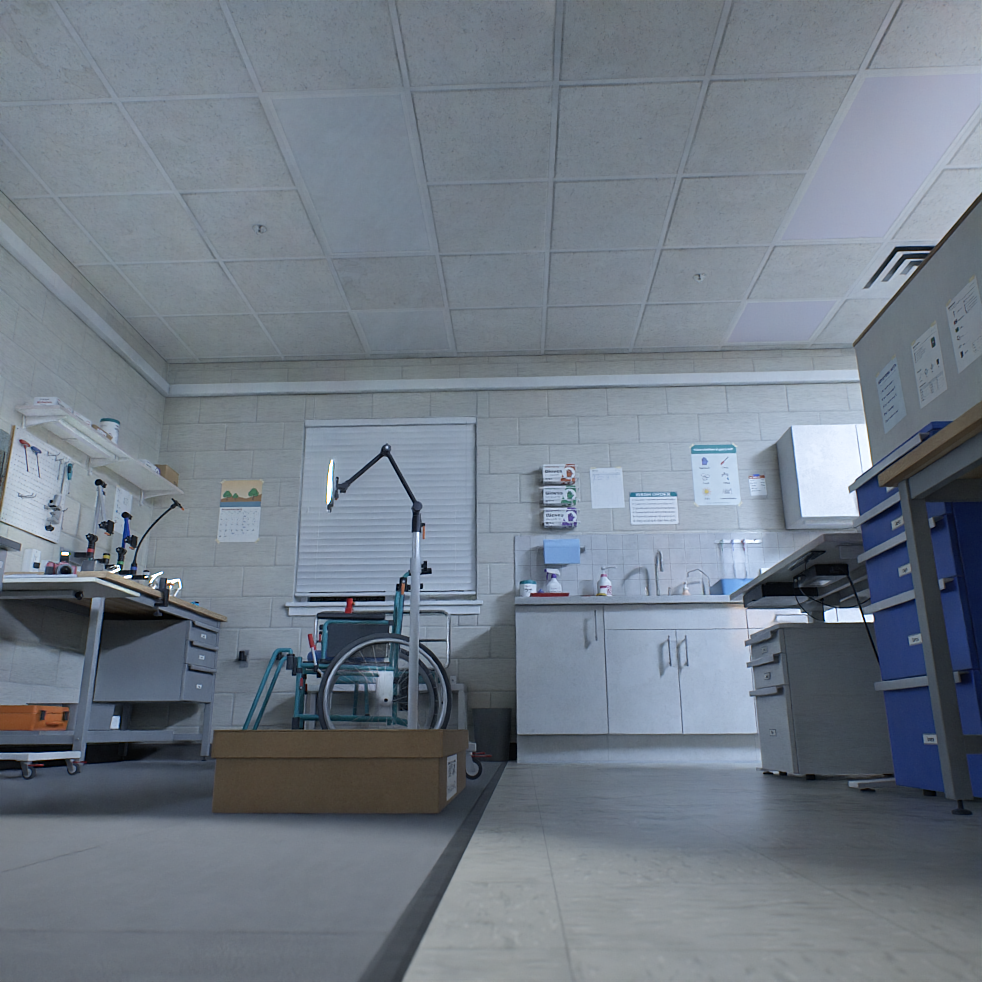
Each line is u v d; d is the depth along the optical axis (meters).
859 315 5.220
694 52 3.190
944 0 2.967
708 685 4.522
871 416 3.759
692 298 5.009
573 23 3.058
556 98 3.428
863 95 3.423
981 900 0.855
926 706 2.068
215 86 3.351
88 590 3.454
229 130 3.596
